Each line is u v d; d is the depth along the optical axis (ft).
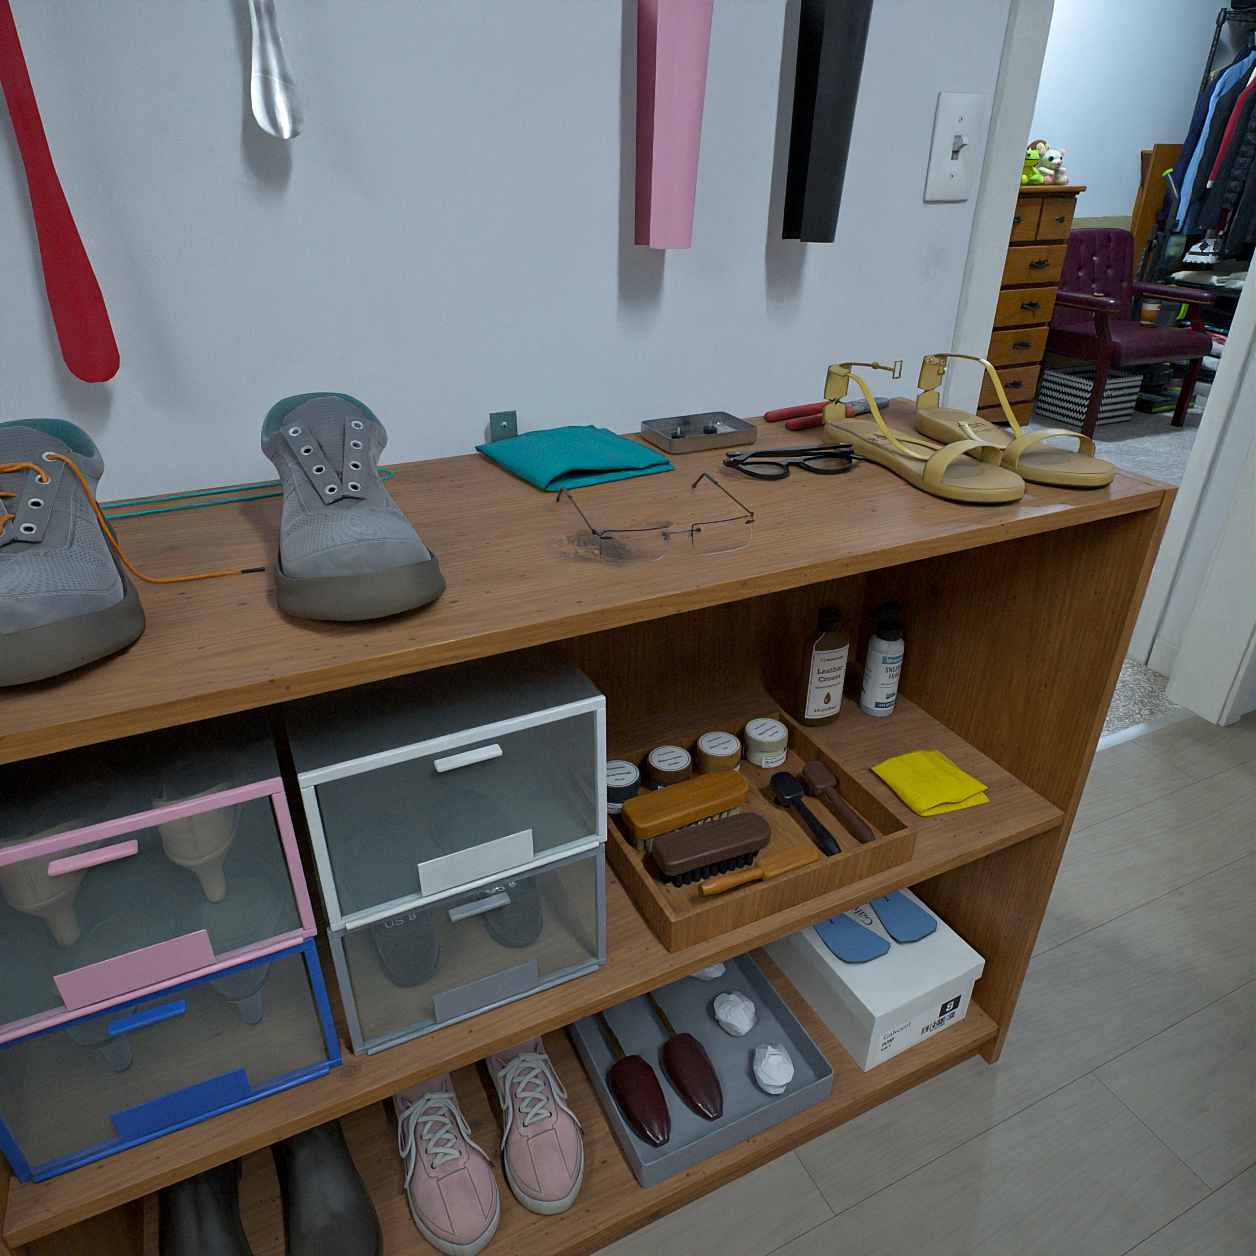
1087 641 3.120
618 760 3.379
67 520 1.862
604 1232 3.222
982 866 3.845
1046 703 3.342
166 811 1.884
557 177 2.841
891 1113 3.867
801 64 2.932
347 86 2.490
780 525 2.466
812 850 3.012
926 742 3.770
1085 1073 4.038
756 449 3.105
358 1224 3.077
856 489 2.735
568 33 2.675
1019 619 3.379
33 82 2.201
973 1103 3.909
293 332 2.701
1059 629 3.219
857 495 2.686
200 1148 2.222
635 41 2.767
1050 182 12.148
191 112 2.363
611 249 3.019
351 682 1.817
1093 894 5.019
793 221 3.166
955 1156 3.701
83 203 2.347
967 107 3.360
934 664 3.863
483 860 2.308
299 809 3.367
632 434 3.268
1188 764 6.096
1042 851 3.511
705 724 3.885
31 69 2.190
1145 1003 4.373
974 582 3.551
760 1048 3.731
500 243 2.853
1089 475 2.686
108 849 1.831
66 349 2.344
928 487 2.682
